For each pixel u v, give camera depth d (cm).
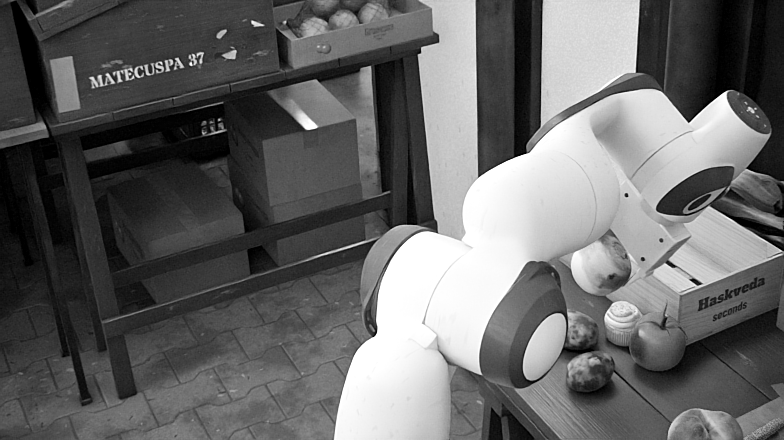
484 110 270.1
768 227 194.9
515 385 106.4
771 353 172.4
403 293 110.1
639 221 152.9
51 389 312.4
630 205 153.4
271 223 354.0
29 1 267.3
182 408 302.8
